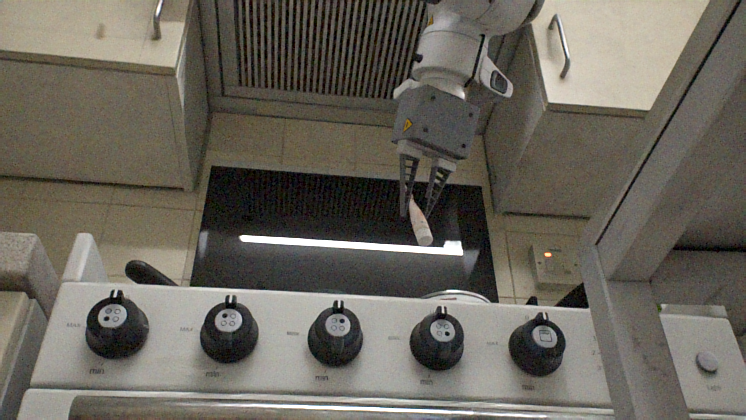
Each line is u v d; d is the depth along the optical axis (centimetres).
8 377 51.8
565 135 120.5
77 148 121.6
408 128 82.9
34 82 109.1
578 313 57.5
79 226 124.2
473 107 85.7
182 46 112.6
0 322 52.1
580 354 55.2
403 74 138.5
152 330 51.5
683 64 30.6
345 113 145.7
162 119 115.9
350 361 51.5
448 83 83.8
